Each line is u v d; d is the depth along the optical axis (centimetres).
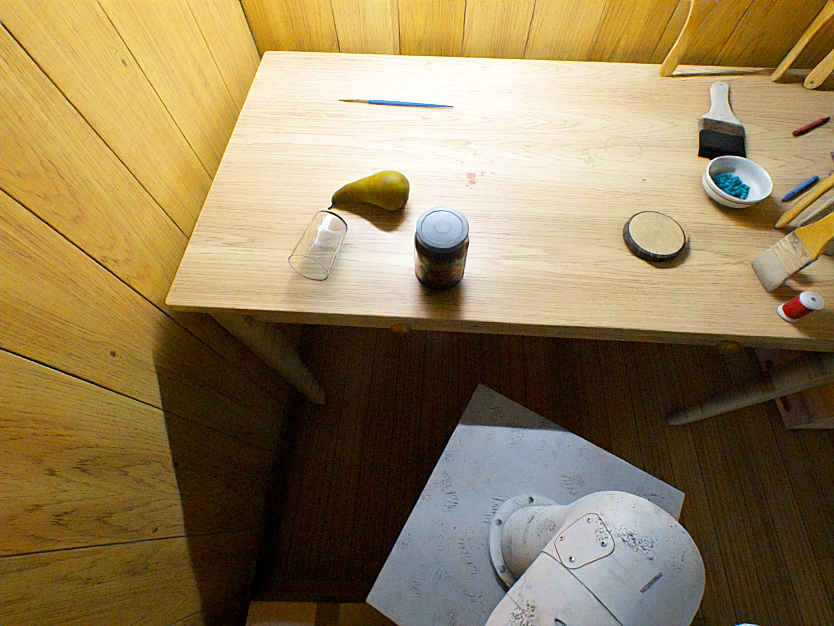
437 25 81.8
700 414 107.5
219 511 82.3
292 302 57.5
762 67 85.4
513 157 70.7
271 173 69.0
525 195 66.7
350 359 131.5
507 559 50.2
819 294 58.0
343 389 127.0
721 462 116.9
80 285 47.3
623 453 118.2
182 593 71.0
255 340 75.1
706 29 79.5
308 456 117.8
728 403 97.4
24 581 42.5
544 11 78.4
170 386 64.7
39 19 40.9
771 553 106.6
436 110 76.4
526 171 69.2
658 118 75.3
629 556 27.3
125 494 56.2
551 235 62.9
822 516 110.5
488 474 58.5
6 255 39.0
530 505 55.8
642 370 129.7
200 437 74.0
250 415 94.4
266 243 62.3
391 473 115.6
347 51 87.5
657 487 57.7
